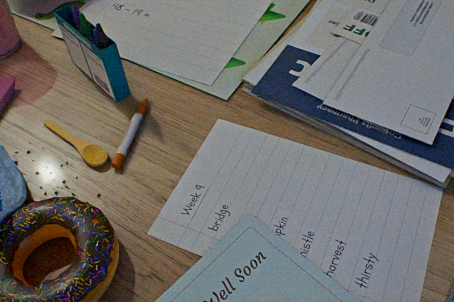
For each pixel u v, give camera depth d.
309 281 0.359
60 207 0.373
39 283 0.368
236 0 0.589
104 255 0.349
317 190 0.411
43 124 0.473
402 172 0.421
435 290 0.353
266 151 0.440
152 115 0.476
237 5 0.582
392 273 0.362
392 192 0.408
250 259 0.372
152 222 0.398
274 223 0.393
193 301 0.353
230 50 0.530
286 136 0.452
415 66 0.482
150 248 0.383
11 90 0.497
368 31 0.522
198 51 0.531
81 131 0.466
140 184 0.423
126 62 0.528
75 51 0.496
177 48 0.535
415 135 0.425
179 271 0.370
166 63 0.520
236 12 0.574
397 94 0.458
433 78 0.470
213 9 0.579
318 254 0.374
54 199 0.380
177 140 0.454
